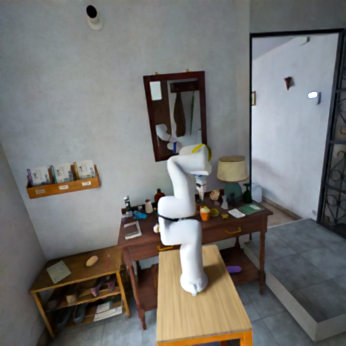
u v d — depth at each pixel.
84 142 1.358
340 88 1.584
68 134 1.323
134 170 1.485
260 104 2.795
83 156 1.382
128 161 1.457
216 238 1.272
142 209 1.497
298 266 1.538
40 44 1.159
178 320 0.676
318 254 1.634
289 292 1.333
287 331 1.254
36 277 1.380
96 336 1.372
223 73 1.424
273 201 2.879
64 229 1.499
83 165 1.389
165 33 1.278
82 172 1.390
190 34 1.309
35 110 1.246
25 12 1.106
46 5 1.116
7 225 1.191
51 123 1.285
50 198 1.414
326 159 1.801
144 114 1.389
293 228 2.022
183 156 0.787
